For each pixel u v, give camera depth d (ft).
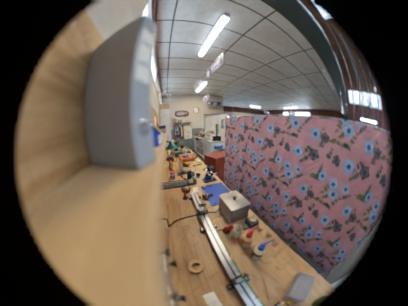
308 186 1.187
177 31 3.363
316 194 1.027
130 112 0.393
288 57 4.389
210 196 2.870
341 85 2.771
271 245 1.248
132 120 0.405
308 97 11.132
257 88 13.045
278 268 0.792
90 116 0.448
